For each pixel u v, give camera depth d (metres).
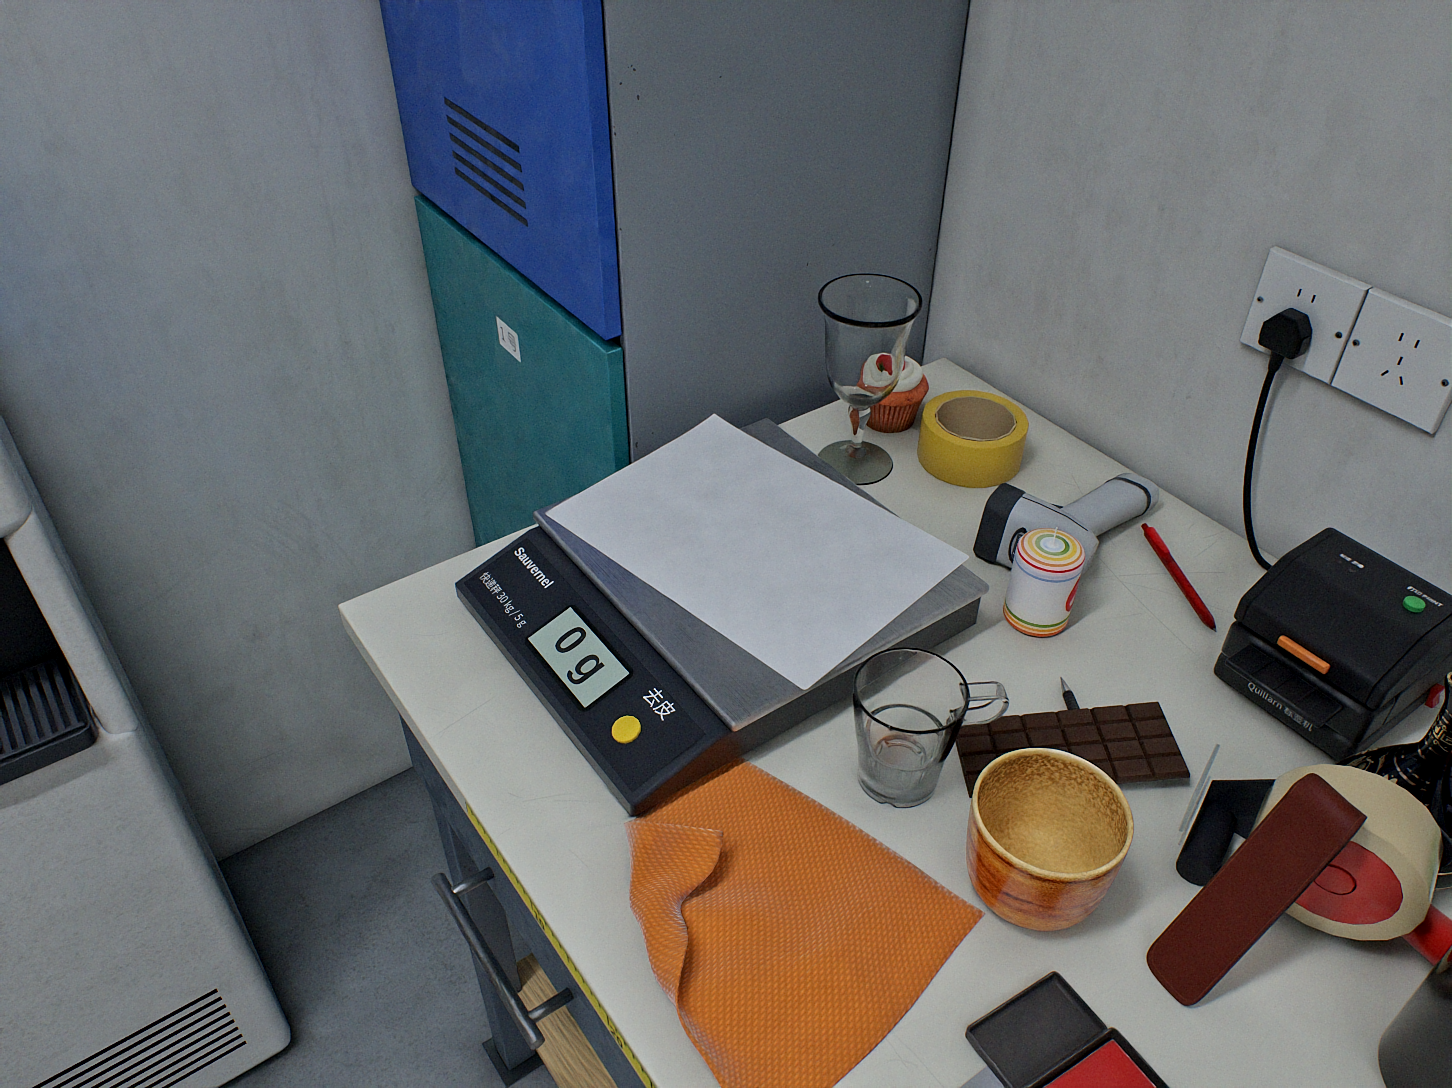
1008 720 0.871
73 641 0.997
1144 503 1.058
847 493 1.009
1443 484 0.893
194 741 1.568
